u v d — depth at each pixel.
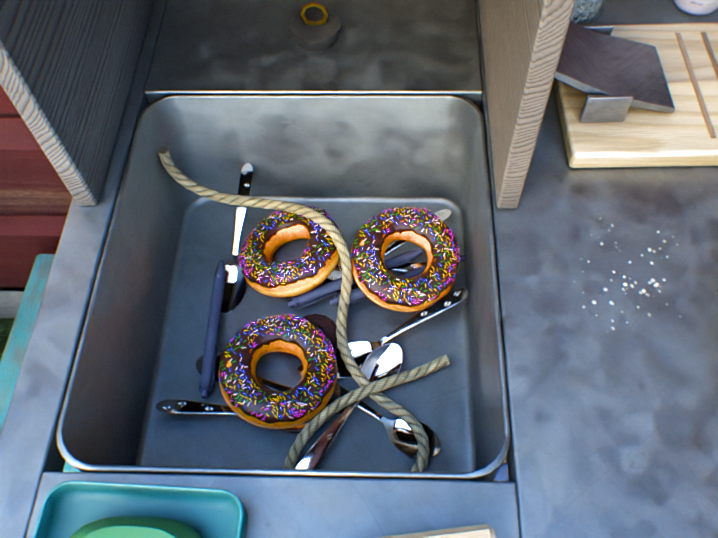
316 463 0.577
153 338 0.638
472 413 0.609
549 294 0.501
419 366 0.627
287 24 0.660
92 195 0.542
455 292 0.636
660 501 0.425
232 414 0.598
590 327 0.487
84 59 0.525
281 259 0.700
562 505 0.425
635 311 0.493
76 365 0.483
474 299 0.616
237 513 0.422
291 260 0.646
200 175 0.710
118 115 0.591
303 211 0.663
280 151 0.675
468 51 0.634
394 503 0.428
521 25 0.444
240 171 0.703
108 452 0.537
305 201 0.737
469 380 0.626
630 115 0.564
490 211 0.542
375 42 0.644
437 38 0.644
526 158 0.488
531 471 0.436
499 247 0.523
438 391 0.623
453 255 0.645
